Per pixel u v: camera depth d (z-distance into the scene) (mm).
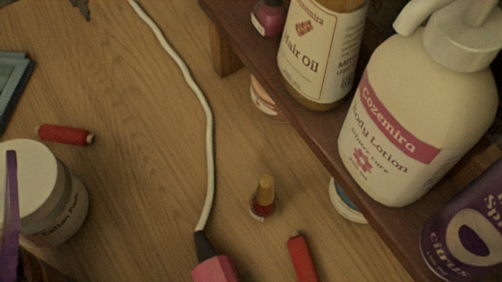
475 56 179
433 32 185
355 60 285
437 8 145
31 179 326
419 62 200
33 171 329
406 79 206
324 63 276
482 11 172
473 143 215
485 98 201
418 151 222
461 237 225
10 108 440
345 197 365
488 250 212
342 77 289
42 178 326
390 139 233
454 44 177
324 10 245
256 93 415
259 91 409
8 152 206
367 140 255
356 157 278
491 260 217
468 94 196
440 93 198
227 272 342
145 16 492
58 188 332
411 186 255
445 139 207
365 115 245
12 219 188
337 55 269
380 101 225
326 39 260
